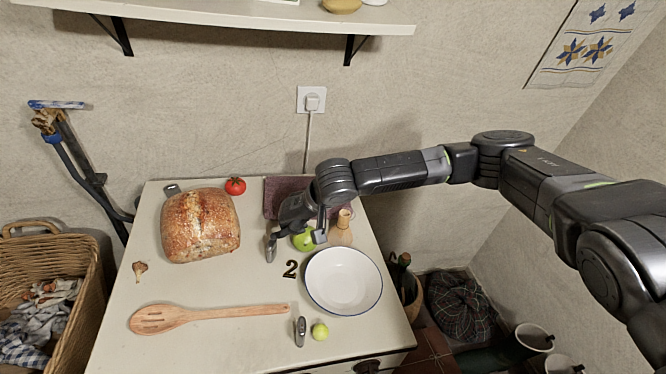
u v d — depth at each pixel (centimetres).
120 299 68.0
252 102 91.9
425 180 59.0
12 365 96.4
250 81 87.7
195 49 80.0
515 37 94.8
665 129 100.7
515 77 104.1
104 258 124.1
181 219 72.1
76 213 107.4
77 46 75.9
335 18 64.3
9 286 106.6
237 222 78.1
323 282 74.3
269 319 67.7
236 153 102.7
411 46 90.0
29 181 96.7
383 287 75.9
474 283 157.3
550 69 103.6
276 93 91.4
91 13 61.0
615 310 31.0
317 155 109.6
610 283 30.0
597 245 31.1
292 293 72.3
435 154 58.9
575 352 131.0
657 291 27.2
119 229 109.6
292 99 93.6
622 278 29.0
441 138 115.4
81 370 94.1
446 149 59.7
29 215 104.7
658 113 101.9
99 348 61.5
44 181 97.5
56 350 79.3
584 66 105.4
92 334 98.3
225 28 78.1
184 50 79.7
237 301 69.8
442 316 154.0
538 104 113.6
